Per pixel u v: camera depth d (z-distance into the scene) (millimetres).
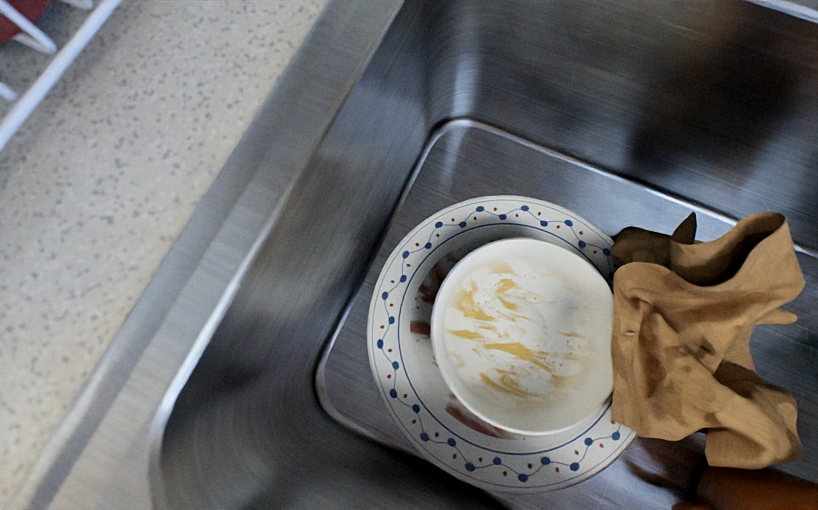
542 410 289
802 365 336
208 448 185
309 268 240
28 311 170
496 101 364
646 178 372
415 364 326
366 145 246
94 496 148
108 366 159
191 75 201
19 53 206
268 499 193
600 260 344
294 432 267
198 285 169
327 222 237
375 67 212
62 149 191
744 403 255
